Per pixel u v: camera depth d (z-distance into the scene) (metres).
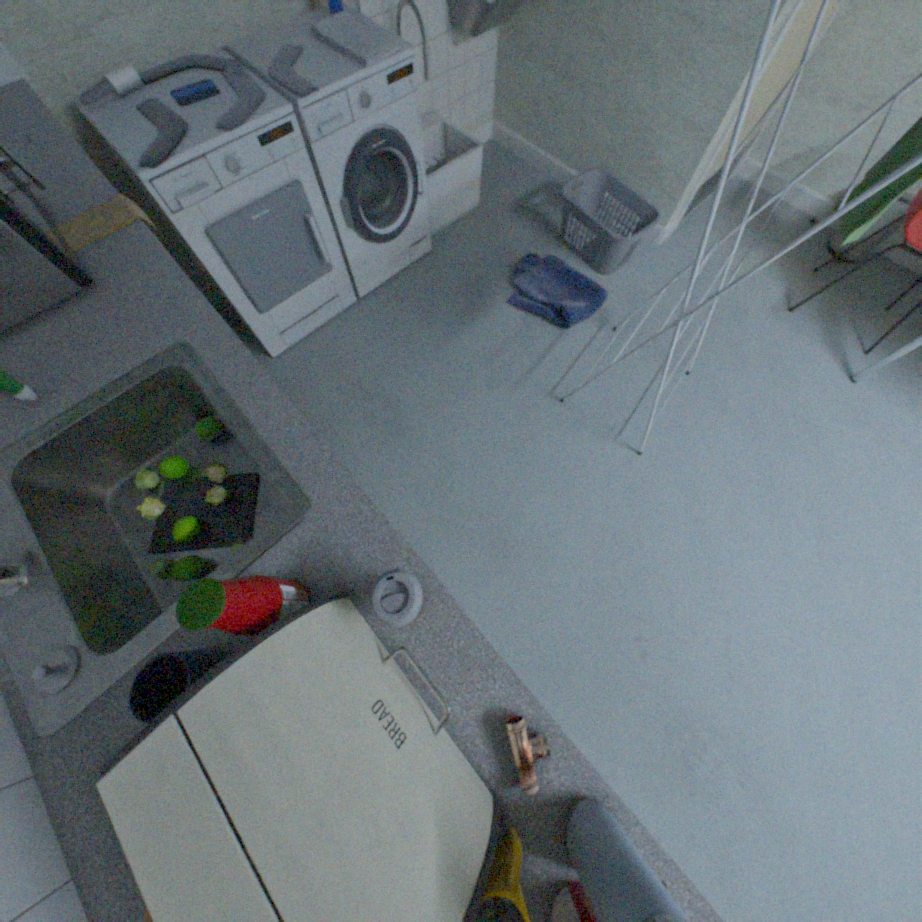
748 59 1.490
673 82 1.706
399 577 0.471
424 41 1.662
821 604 1.453
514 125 2.437
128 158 1.086
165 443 0.842
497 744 0.508
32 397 0.695
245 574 0.588
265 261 1.465
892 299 2.083
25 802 0.464
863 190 0.813
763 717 1.304
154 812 0.332
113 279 0.823
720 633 1.406
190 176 1.150
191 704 0.368
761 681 1.347
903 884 1.142
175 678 0.498
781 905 1.119
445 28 1.926
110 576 0.676
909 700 1.332
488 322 1.970
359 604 0.574
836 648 1.393
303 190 1.395
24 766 0.487
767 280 2.124
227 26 1.368
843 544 1.545
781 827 1.190
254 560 0.594
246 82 1.237
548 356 1.891
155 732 0.355
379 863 0.340
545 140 2.341
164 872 0.317
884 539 1.556
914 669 1.370
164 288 0.815
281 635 0.428
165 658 0.463
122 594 0.669
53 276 0.747
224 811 0.373
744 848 1.168
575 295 2.009
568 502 1.595
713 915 0.447
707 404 1.797
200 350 0.753
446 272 2.106
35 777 0.486
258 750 0.359
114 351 0.749
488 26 1.872
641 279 2.110
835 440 1.733
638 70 1.774
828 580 1.488
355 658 0.465
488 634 1.392
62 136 1.022
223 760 0.351
